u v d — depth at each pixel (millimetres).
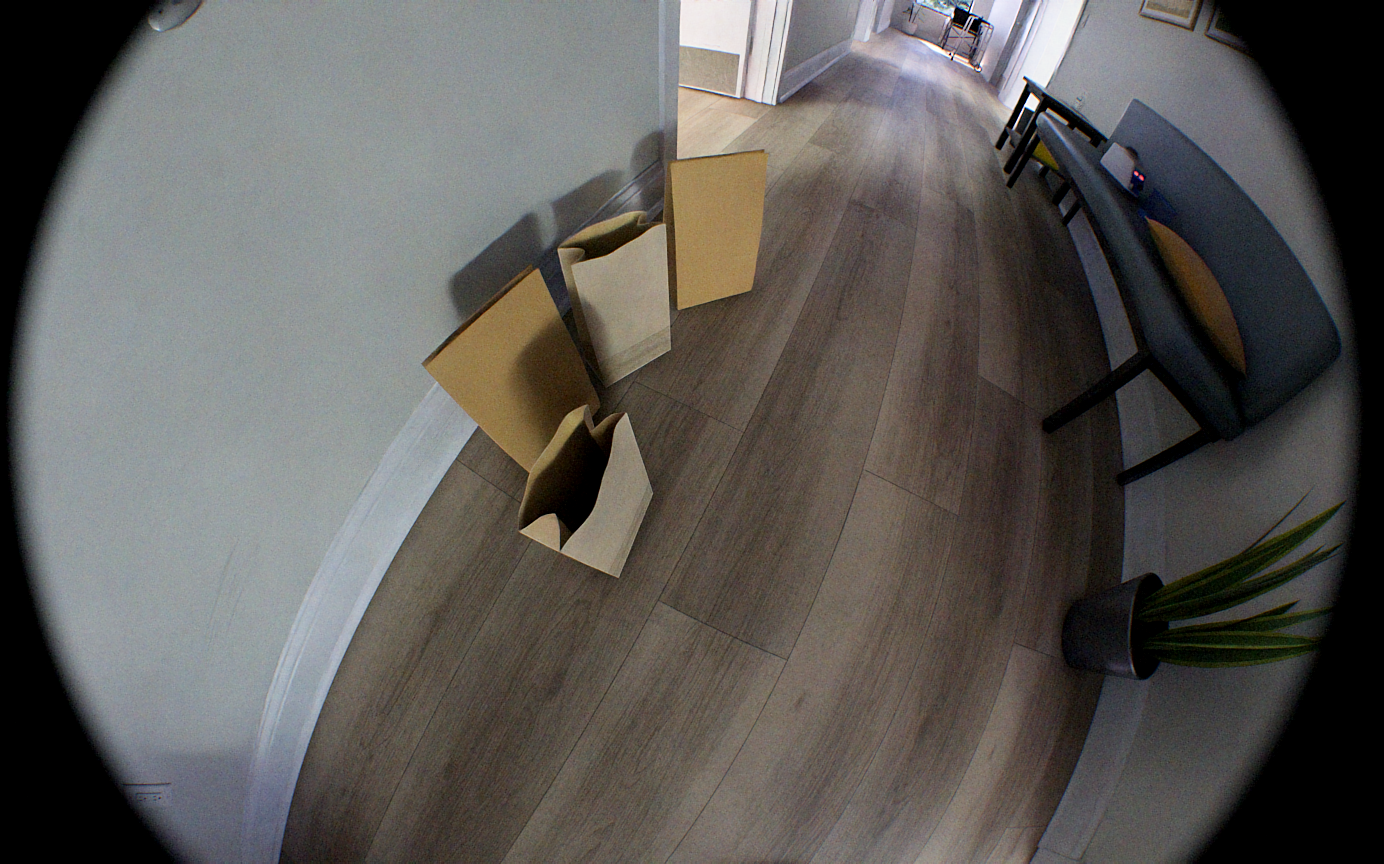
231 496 266
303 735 374
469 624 542
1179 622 327
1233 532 254
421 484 614
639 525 624
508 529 615
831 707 505
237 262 204
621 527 507
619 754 468
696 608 575
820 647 549
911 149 1300
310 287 305
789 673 531
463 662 513
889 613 570
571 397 626
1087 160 645
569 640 545
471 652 522
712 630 561
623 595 580
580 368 608
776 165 1114
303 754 359
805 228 966
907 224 1021
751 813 424
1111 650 369
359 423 453
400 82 264
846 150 1214
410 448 561
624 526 522
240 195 174
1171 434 540
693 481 664
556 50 421
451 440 654
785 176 1084
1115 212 512
